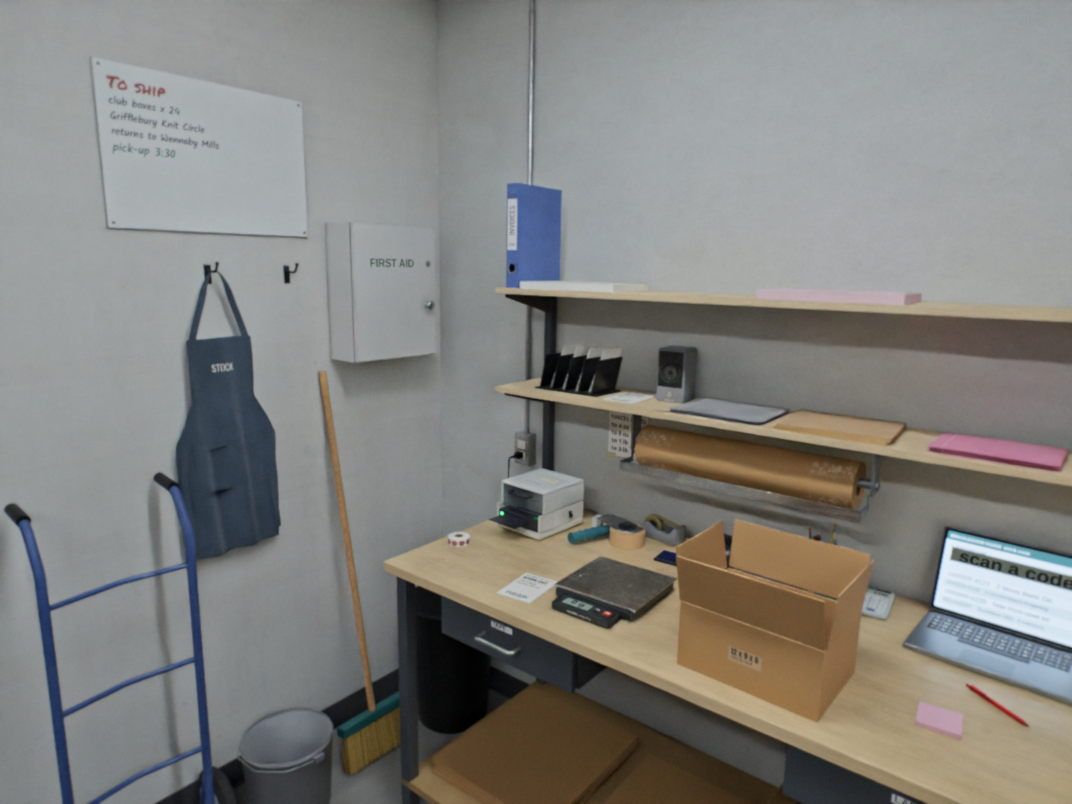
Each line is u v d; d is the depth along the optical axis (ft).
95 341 6.145
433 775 7.217
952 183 5.530
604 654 5.178
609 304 7.653
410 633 6.844
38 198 5.684
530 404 8.557
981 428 5.642
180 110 6.408
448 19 8.502
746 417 5.987
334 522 8.411
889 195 5.816
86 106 5.860
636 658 5.115
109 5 5.894
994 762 4.096
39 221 5.710
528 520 7.278
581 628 5.525
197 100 6.512
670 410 6.362
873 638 5.452
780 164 6.323
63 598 6.217
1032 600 5.385
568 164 7.727
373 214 8.262
